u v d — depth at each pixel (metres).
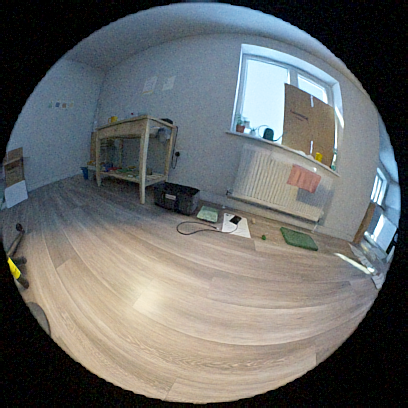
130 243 0.550
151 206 0.968
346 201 0.702
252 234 0.821
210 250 0.626
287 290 0.376
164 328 0.226
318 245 0.718
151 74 0.874
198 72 0.776
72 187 0.984
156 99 1.017
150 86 0.955
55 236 0.345
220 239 0.727
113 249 0.476
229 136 0.991
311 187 0.693
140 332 0.188
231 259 0.579
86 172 1.288
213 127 1.001
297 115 0.755
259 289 0.404
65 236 0.392
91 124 1.385
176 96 0.956
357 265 0.333
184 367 0.103
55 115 0.547
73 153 1.267
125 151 1.392
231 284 0.434
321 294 0.284
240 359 0.125
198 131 1.055
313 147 0.798
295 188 0.869
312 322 0.167
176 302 0.331
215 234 0.769
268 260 0.580
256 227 0.922
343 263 0.437
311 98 0.589
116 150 1.438
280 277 0.458
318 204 0.816
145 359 0.103
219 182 1.180
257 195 1.014
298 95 0.650
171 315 0.278
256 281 0.448
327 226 0.899
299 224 1.025
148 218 0.801
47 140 0.620
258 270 0.512
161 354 0.135
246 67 0.726
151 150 1.274
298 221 1.020
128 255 0.476
